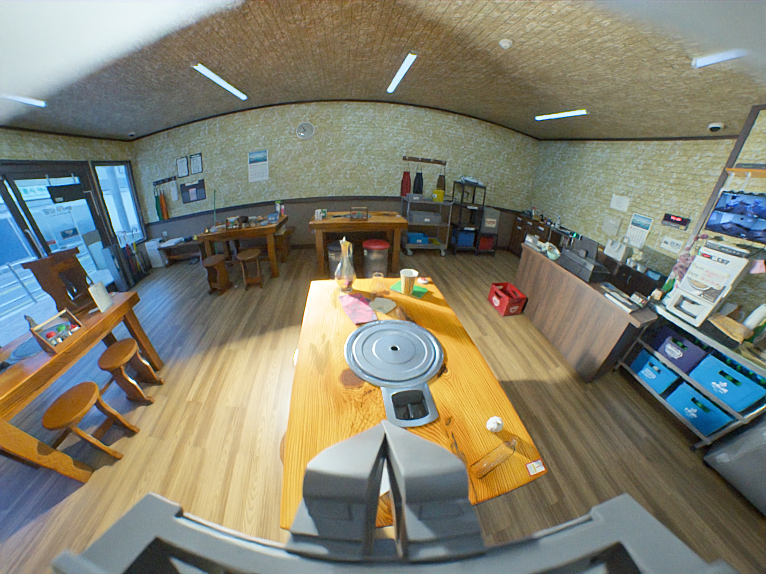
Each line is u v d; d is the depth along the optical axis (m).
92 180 1.700
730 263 0.582
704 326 0.737
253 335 1.925
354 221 2.680
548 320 1.956
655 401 1.075
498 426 0.530
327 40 1.135
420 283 1.354
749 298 0.612
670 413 0.944
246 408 1.269
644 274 1.628
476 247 3.920
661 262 1.553
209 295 2.477
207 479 0.791
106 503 0.497
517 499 0.779
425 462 0.060
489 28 0.840
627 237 1.984
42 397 0.776
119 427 0.848
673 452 0.707
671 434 0.809
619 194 1.994
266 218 2.994
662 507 0.501
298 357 0.809
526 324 2.203
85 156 1.525
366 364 0.796
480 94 2.025
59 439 0.545
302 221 3.689
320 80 1.945
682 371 0.837
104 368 0.807
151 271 3.117
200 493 0.715
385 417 0.616
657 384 1.008
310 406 0.632
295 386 0.692
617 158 1.878
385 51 1.330
